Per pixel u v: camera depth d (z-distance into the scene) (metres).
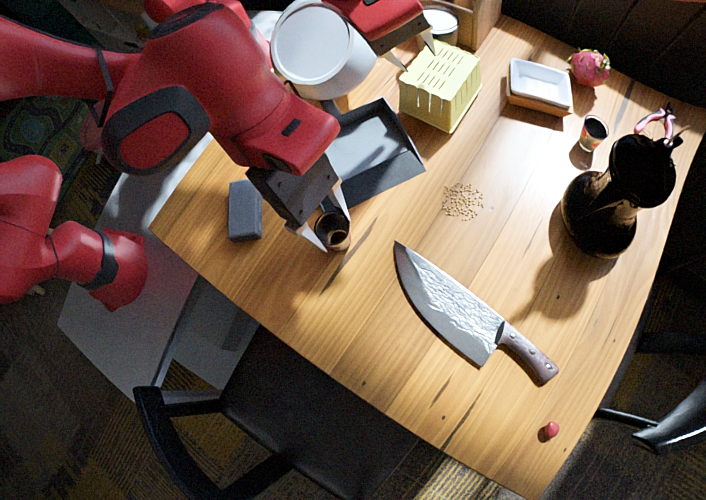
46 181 0.481
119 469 1.309
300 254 0.612
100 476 1.313
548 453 0.471
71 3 1.615
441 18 0.576
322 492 1.182
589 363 0.493
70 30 1.827
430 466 1.151
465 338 0.529
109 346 0.761
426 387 0.530
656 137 0.556
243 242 0.634
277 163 0.359
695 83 0.585
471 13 0.571
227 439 1.281
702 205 0.793
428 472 1.147
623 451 1.024
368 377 0.548
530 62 0.582
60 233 0.571
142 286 0.776
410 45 0.689
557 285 0.532
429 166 0.614
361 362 0.555
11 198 0.427
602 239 0.471
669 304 1.117
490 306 0.544
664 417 0.487
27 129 2.064
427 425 0.516
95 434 1.368
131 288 0.753
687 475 0.969
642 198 0.349
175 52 0.260
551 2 0.630
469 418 0.508
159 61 0.264
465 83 0.550
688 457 0.980
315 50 0.561
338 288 0.588
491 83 0.638
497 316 0.527
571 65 0.587
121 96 0.282
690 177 0.753
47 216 0.499
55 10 1.730
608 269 0.521
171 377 1.376
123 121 0.282
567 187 0.519
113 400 1.394
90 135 1.516
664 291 1.133
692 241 0.918
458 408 0.515
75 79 0.314
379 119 0.648
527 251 0.553
